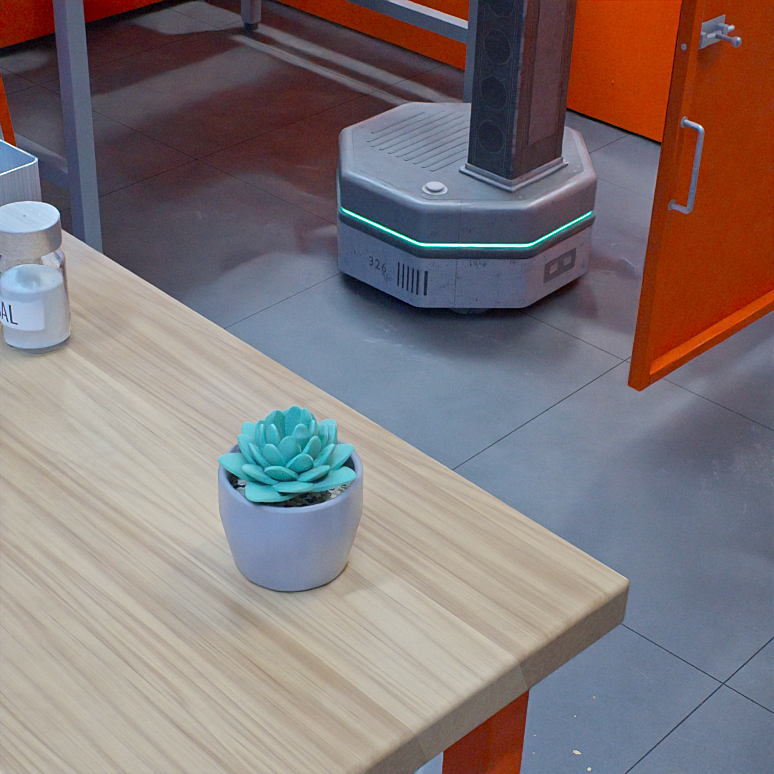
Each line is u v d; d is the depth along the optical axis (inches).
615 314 119.01
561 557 29.27
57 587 28.08
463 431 105.17
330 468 27.23
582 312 119.10
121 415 32.72
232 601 27.92
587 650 87.46
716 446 104.67
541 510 98.12
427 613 27.82
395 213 113.78
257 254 125.15
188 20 169.18
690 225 101.04
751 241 108.23
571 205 115.91
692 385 110.94
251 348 35.13
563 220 115.90
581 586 28.58
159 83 154.14
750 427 106.72
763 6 96.21
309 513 26.92
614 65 145.32
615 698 84.35
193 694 25.94
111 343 35.11
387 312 118.13
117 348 34.94
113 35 164.68
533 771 79.74
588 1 144.52
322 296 119.84
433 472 31.39
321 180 136.95
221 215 130.68
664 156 94.52
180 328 35.75
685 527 97.16
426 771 79.50
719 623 89.74
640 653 87.40
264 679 26.29
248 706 25.75
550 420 106.62
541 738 81.69
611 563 93.96
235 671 26.42
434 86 155.84
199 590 28.14
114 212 130.49
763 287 112.63
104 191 133.72
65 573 28.41
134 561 28.76
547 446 104.02
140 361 34.52
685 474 101.87
